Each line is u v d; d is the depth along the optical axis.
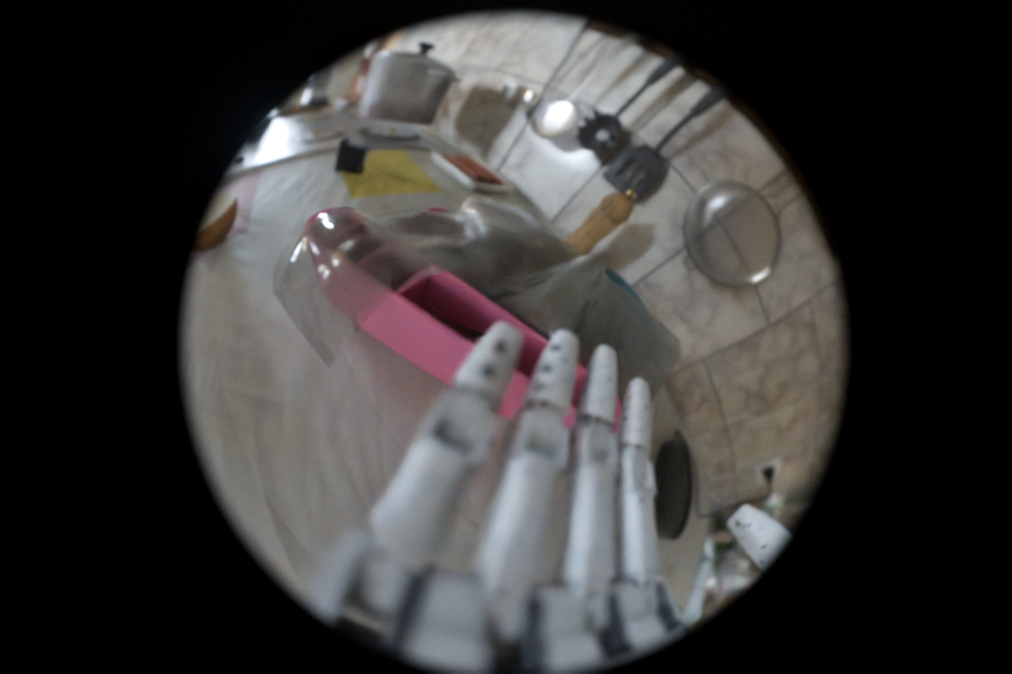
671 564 0.155
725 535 0.255
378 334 0.100
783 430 0.161
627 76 0.103
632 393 0.070
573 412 0.094
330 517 0.056
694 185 0.168
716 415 0.286
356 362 0.105
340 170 0.146
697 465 0.336
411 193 0.199
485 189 0.288
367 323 0.095
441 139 0.370
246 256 0.063
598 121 0.182
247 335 0.059
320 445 0.073
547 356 0.062
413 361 0.110
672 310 0.289
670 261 0.256
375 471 0.085
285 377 0.073
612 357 0.073
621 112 0.148
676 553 0.172
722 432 0.283
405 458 0.098
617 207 0.204
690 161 0.150
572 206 0.316
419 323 0.077
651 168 0.189
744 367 0.220
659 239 0.252
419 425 0.112
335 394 0.090
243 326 0.058
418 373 0.126
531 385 0.057
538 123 0.225
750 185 0.102
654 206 0.229
